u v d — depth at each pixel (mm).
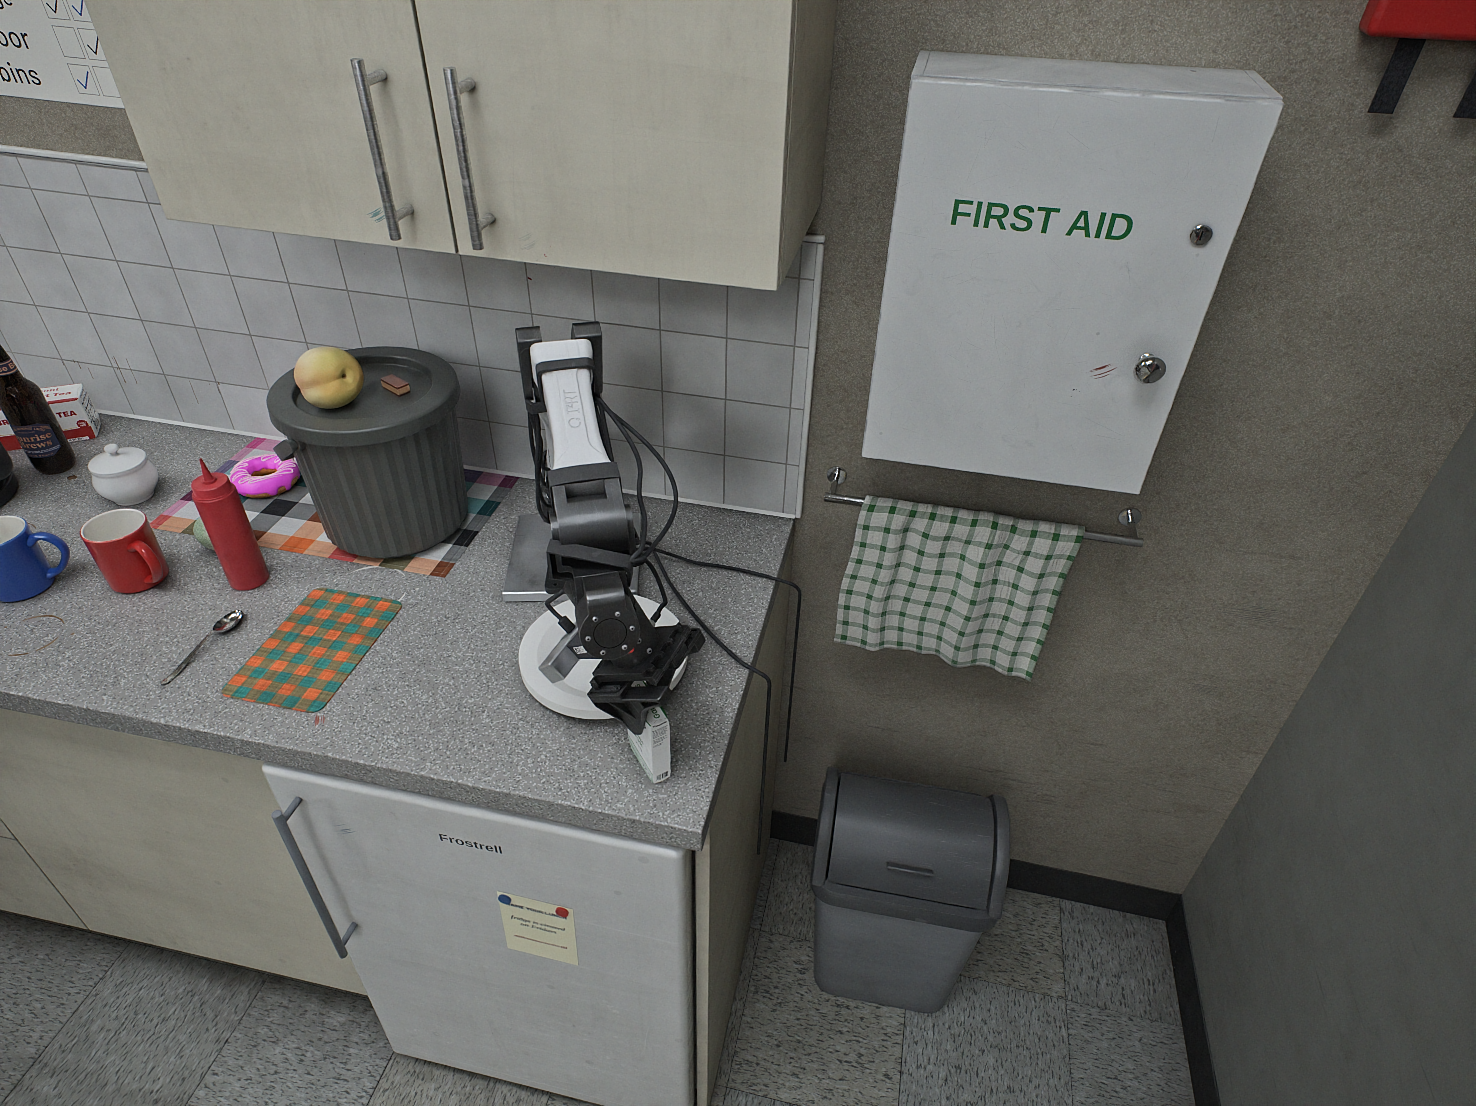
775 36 808
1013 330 1075
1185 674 1521
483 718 1138
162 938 1646
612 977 1279
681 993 1267
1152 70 989
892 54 1062
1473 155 1005
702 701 1169
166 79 957
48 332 1593
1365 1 945
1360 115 1004
